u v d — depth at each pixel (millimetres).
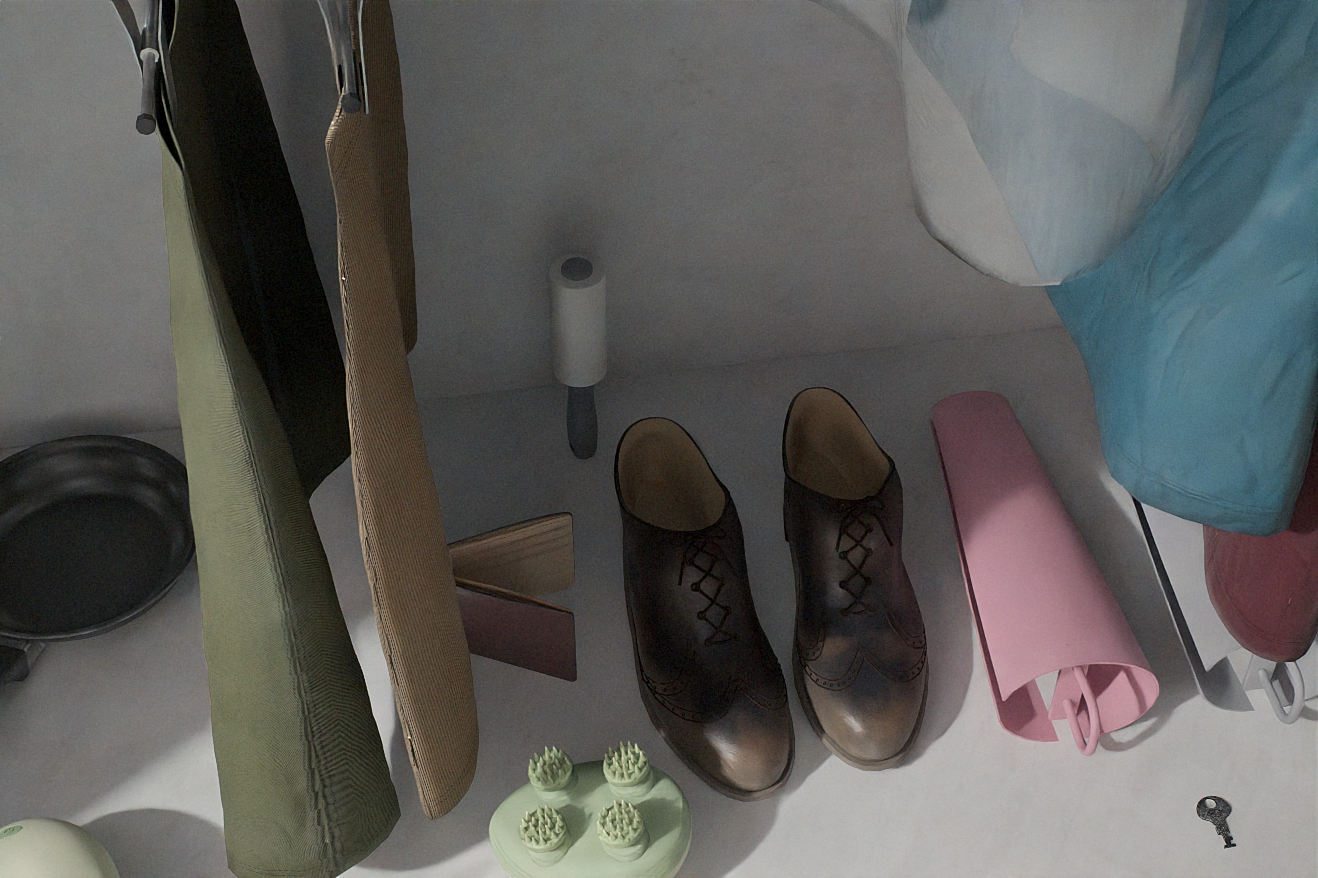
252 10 1210
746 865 1188
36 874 1080
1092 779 1236
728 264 1449
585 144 1339
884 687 1227
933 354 1540
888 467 1330
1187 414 883
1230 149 796
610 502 1417
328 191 1329
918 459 1452
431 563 943
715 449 1458
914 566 1372
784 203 1414
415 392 1490
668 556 1240
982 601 1282
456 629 1004
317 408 1303
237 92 1082
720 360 1525
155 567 1361
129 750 1248
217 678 960
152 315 1383
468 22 1247
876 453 1344
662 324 1484
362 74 803
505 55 1272
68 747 1249
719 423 1480
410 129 1302
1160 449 906
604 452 1455
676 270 1444
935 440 1441
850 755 1231
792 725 1255
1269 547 971
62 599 1337
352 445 849
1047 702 1283
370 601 1344
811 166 1392
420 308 1426
